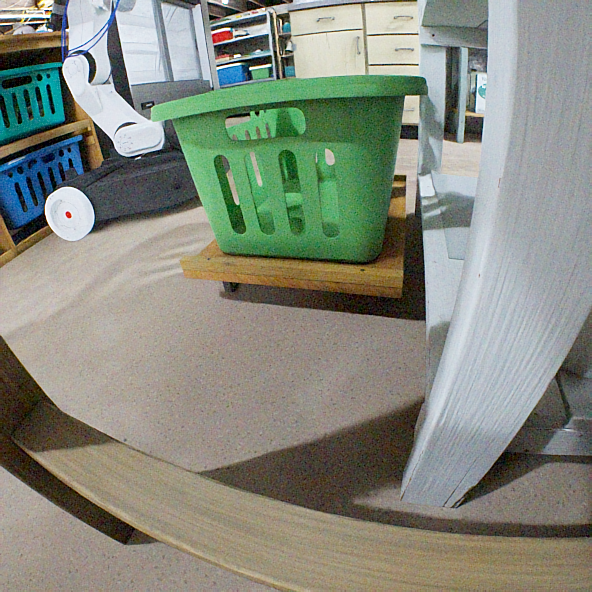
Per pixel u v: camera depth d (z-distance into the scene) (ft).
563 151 0.292
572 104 0.258
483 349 0.498
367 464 1.103
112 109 3.181
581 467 0.901
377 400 1.335
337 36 5.260
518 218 0.360
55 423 0.563
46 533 0.868
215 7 13.294
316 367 1.527
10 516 0.897
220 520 0.415
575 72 0.237
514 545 0.325
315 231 1.598
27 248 3.492
